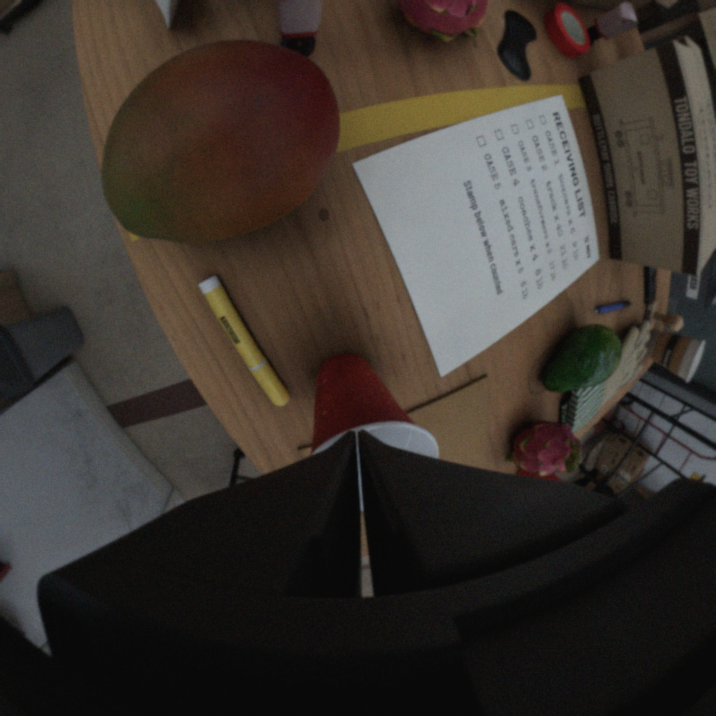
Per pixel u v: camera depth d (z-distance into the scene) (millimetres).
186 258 187
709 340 1018
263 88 90
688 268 159
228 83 85
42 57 560
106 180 97
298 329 214
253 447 234
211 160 94
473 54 186
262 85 90
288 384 224
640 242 215
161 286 188
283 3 106
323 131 115
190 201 103
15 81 545
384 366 235
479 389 259
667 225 173
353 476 54
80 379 887
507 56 186
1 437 416
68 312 834
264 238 195
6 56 484
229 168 99
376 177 197
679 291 976
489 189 215
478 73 191
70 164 732
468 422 268
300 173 118
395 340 231
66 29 557
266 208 123
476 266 228
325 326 218
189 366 205
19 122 609
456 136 200
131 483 892
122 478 859
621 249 246
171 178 94
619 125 187
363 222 205
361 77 179
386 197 202
